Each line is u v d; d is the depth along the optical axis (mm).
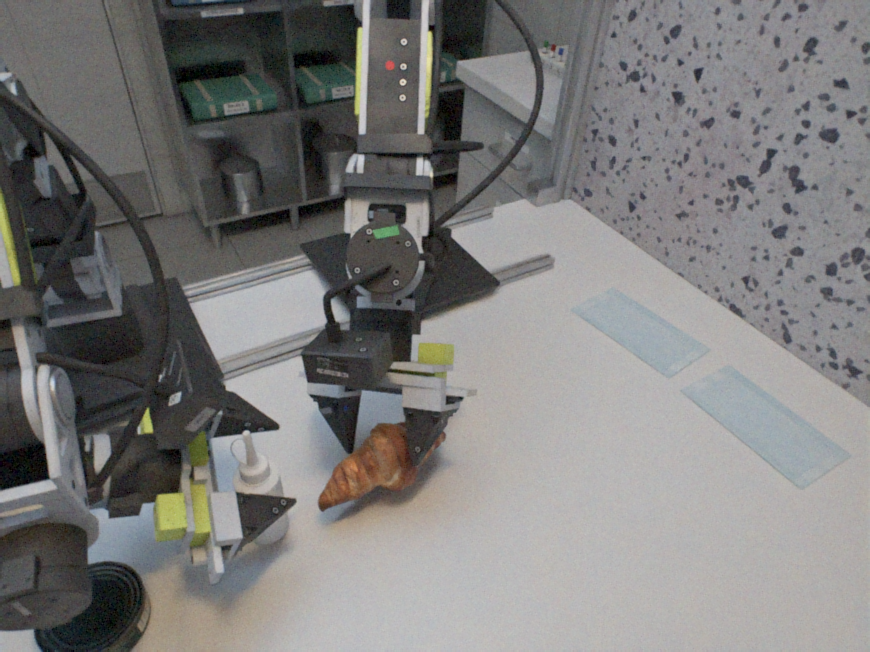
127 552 624
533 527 664
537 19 2204
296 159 2429
